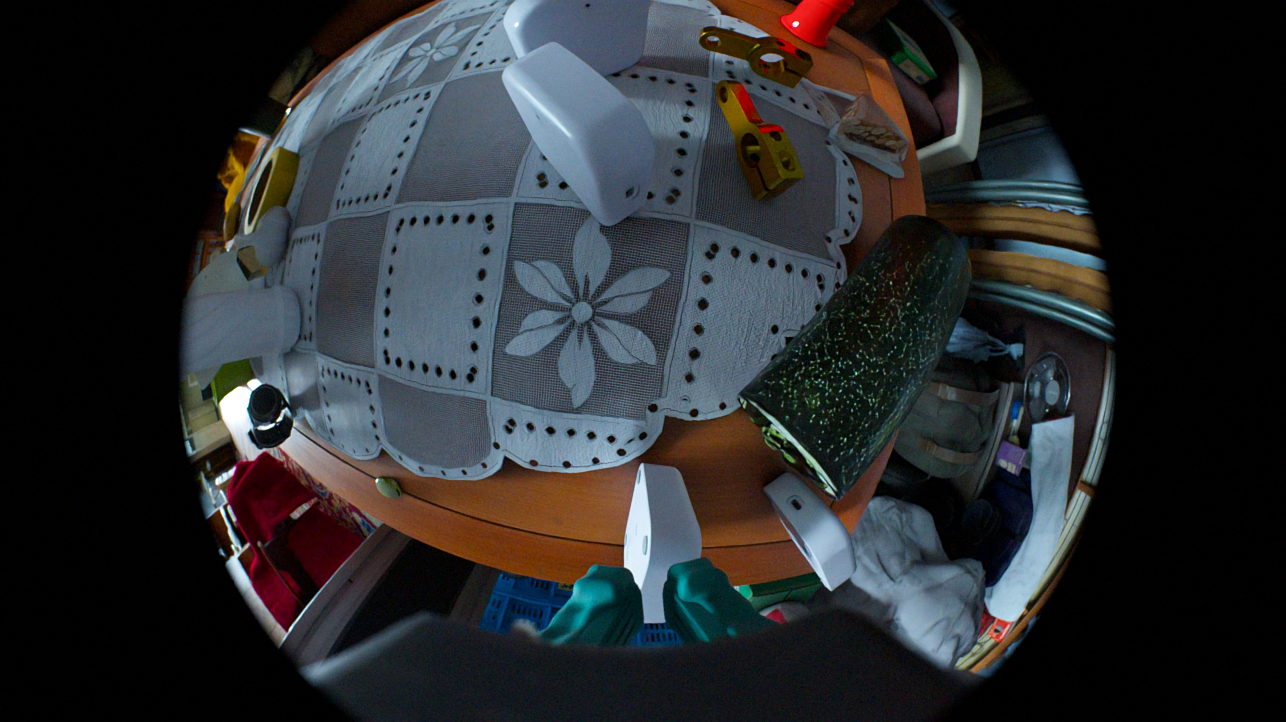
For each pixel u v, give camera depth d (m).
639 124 0.060
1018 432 0.365
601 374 0.142
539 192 0.121
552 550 0.159
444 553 0.307
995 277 0.240
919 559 0.292
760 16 0.099
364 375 0.126
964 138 0.202
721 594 0.058
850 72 0.112
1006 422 0.325
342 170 0.094
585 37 0.071
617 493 0.154
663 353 0.142
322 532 0.486
